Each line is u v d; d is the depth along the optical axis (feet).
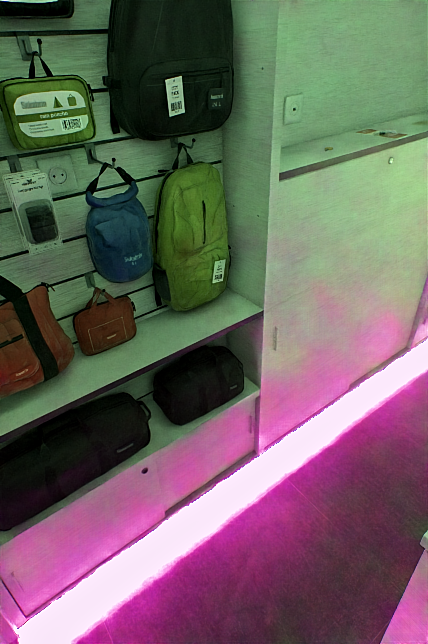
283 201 4.196
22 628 4.899
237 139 4.081
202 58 3.248
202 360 5.071
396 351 8.012
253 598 5.038
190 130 3.526
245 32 3.530
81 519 4.498
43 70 3.081
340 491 6.130
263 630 4.778
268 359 5.277
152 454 4.712
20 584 4.355
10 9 2.626
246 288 4.894
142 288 4.520
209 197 4.011
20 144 2.974
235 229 4.643
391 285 6.633
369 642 4.663
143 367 4.019
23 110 2.886
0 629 4.112
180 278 4.232
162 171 3.781
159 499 5.236
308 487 6.199
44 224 3.234
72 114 3.072
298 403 6.376
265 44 3.408
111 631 4.829
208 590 5.126
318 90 4.751
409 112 5.951
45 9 2.726
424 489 6.120
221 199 4.134
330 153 4.465
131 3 2.884
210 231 4.186
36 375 3.610
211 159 4.290
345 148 4.614
